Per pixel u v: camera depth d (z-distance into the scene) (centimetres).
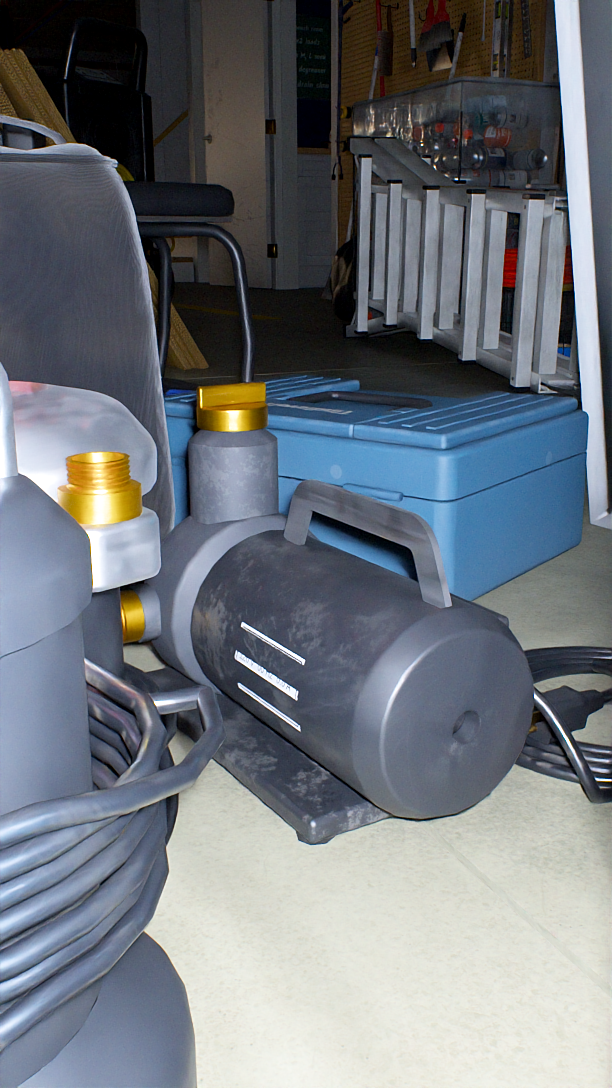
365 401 116.3
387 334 352.0
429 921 51.8
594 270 111.2
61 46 1507.9
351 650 54.5
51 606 28.0
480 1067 42.6
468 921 51.7
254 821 60.8
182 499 109.7
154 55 911.3
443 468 90.3
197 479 70.7
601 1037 44.2
